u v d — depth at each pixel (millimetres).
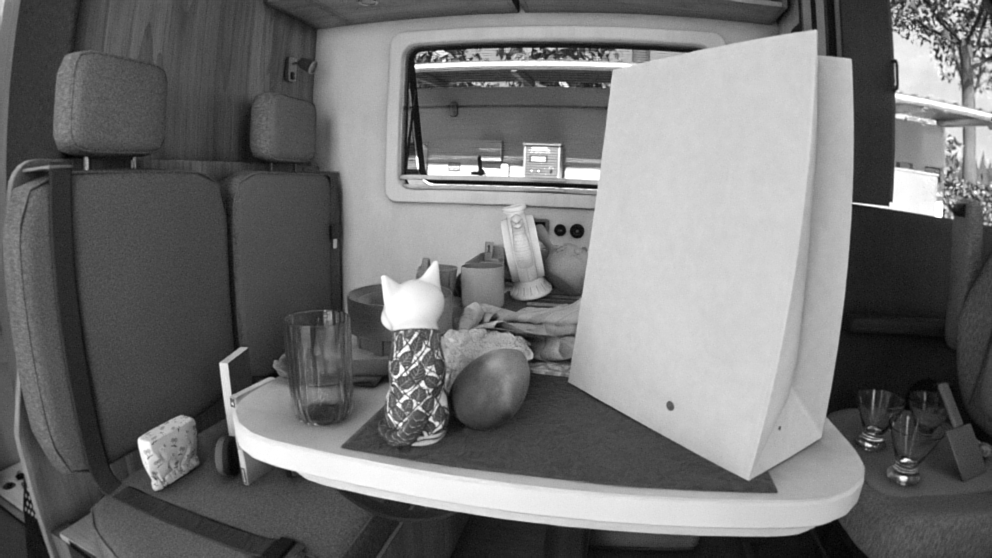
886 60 1084
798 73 347
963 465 735
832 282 417
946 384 836
